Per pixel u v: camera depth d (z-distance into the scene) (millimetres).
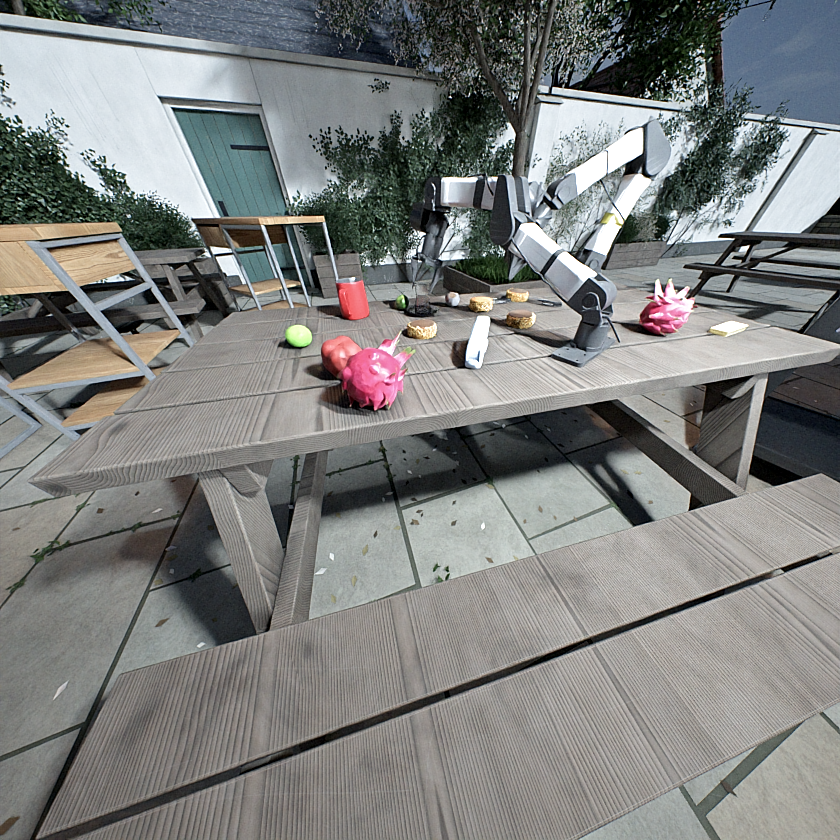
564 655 395
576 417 1524
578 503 1081
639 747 326
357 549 945
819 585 462
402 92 3115
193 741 335
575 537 970
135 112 2591
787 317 2823
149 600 829
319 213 3243
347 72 2884
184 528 1017
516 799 299
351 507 1079
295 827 287
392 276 4344
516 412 461
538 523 1015
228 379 510
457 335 673
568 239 5020
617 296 946
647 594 455
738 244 2889
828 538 527
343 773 314
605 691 364
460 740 332
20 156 2424
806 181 6178
